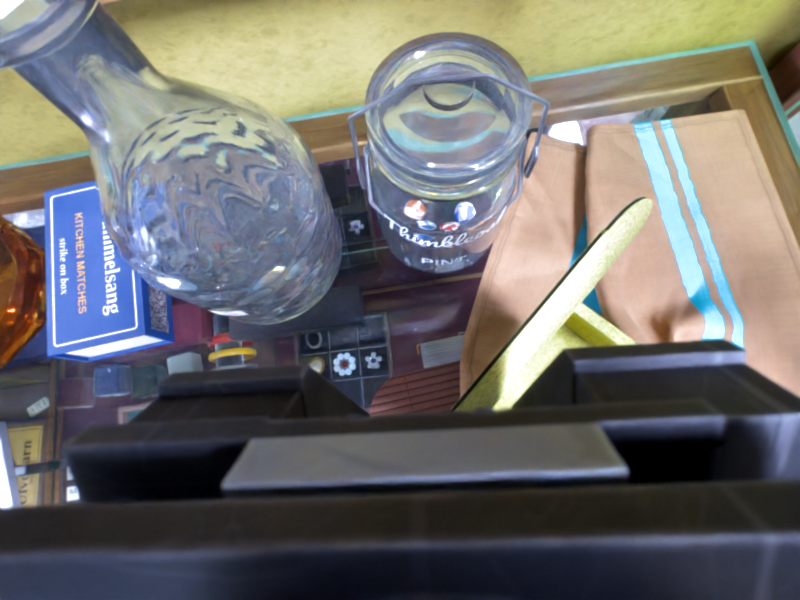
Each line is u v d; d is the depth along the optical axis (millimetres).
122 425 58
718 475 55
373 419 53
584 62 355
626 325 263
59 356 282
